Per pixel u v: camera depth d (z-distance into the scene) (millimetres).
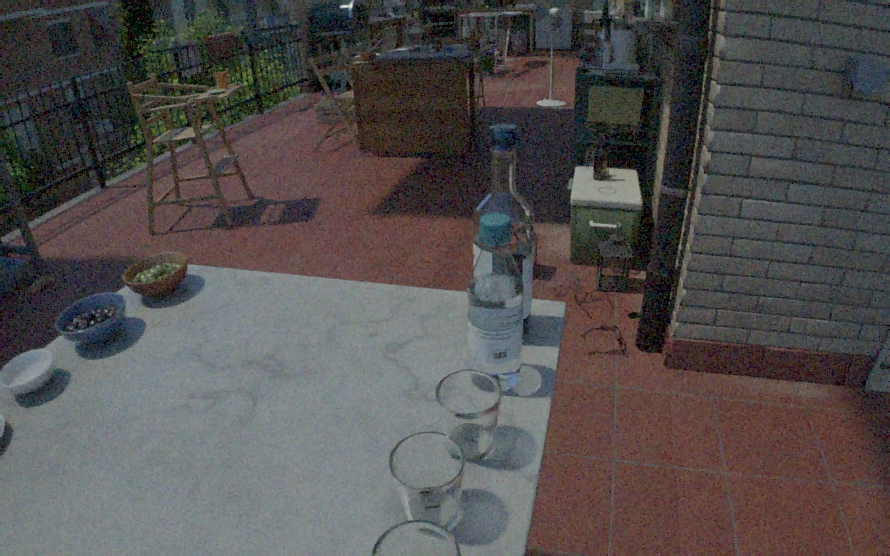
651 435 1535
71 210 3660
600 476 1419
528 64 8712
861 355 1564
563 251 2601
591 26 4106
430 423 598
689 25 1312
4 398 646
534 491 508
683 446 1485
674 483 1373
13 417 612
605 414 1628
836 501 1242
